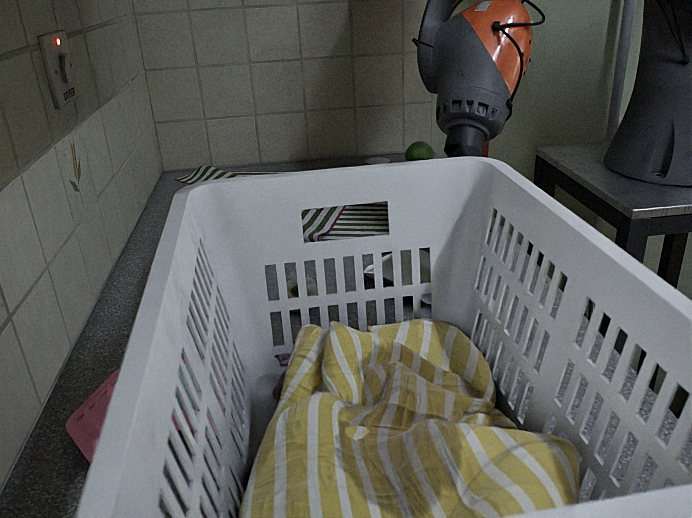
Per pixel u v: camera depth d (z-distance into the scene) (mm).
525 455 394
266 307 633
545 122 1409
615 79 1332
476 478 392
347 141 1373
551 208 492
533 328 712
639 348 1741
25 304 604
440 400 464
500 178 584
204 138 1332
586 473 425
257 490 408
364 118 1354
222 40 1248
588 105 1403
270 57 1274
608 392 404
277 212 607
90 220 828
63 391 645
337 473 402
